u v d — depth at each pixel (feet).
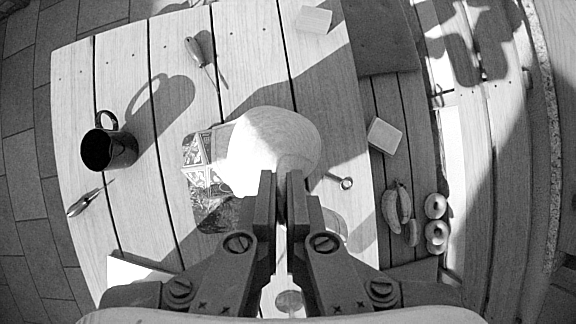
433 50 2.577
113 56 1.401
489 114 1.955
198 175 1.152
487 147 1.903
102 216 1.444
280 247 1.593
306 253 0.224
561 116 1.093
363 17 2.427
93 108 1.404
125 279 1.440
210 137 1.204
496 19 1.455
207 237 1.537
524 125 1.449
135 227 1.478
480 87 1.865
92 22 3.495
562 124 1.095
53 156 3.536
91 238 1.438
